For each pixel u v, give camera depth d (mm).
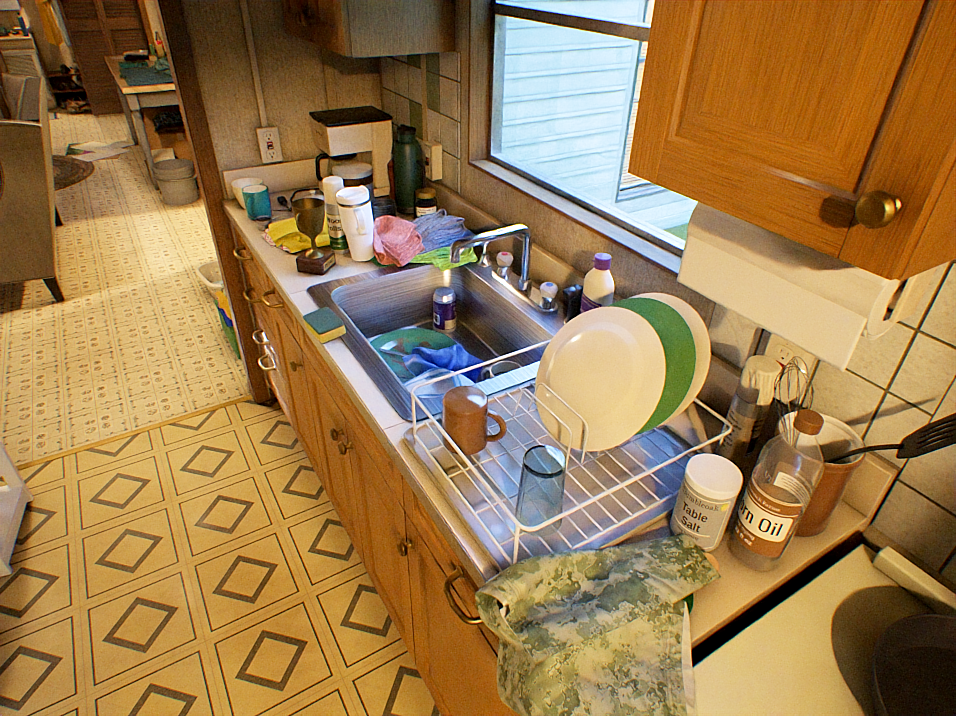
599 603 825
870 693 757
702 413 1206
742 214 692
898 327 891
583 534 913
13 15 6530
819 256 736
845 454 906
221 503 2152
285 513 2121
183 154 5124
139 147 5677
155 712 1571
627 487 1032
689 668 778
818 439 977
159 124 4989
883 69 535
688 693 751
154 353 2909
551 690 754
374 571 1734
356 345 1374
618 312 1079
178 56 1850
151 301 3317
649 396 988
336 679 1651
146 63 4946
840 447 950
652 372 996
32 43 6458
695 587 847
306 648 1721
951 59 487
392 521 1373
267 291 1817
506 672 836
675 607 828
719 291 873
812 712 737
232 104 2002
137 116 4429
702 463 899
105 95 6522
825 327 749
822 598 866
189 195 4498
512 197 1680
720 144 700
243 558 1964
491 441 1055
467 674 1178
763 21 610
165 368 2811
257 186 1977
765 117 637
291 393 2131
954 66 486
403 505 1235
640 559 881
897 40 521
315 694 1617
